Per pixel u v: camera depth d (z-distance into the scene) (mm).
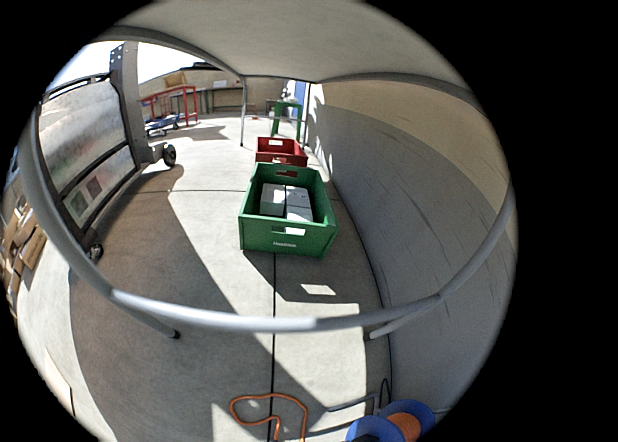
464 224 143
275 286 500
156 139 1867
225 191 828
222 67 470
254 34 170
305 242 511
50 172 167
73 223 338
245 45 251
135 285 451
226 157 1158
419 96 162
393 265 418
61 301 297
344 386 271
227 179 915
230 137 1598
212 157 1162
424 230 289
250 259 558
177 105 3852
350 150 700
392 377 246
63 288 343
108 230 614
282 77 820
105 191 526
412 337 251
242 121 1157
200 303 442
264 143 1095
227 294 469
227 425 200
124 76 349
